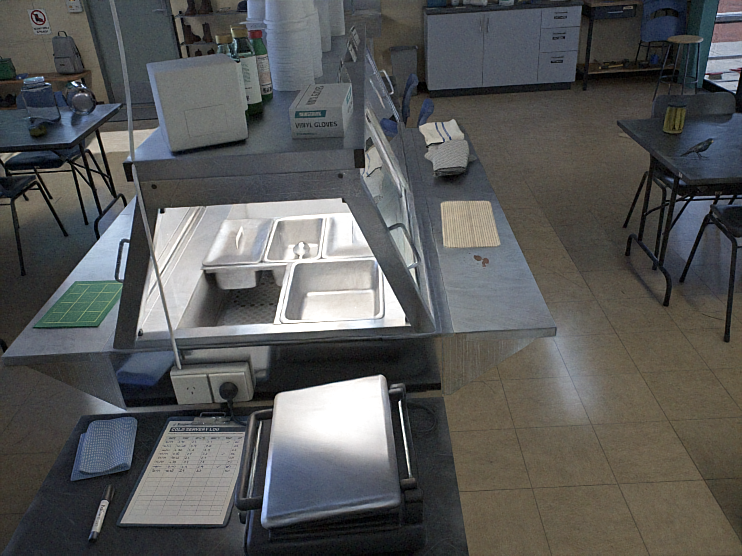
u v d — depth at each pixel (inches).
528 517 83.66
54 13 273.25
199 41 274.52
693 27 252.10
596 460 91.54
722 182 105.20
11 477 95.18
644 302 126.69
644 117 234.08
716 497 84.72
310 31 70.64
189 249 77.45
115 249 80.69
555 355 113.42
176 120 50.22
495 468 91.31
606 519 82.70
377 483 44.56
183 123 50.54
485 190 90.69
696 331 117.26
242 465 48.71
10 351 62.02
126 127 262.96
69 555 48.05
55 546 48.84
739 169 107.51
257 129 56.31
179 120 50.31
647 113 238.24
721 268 136.49
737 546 78.19
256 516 46.91
